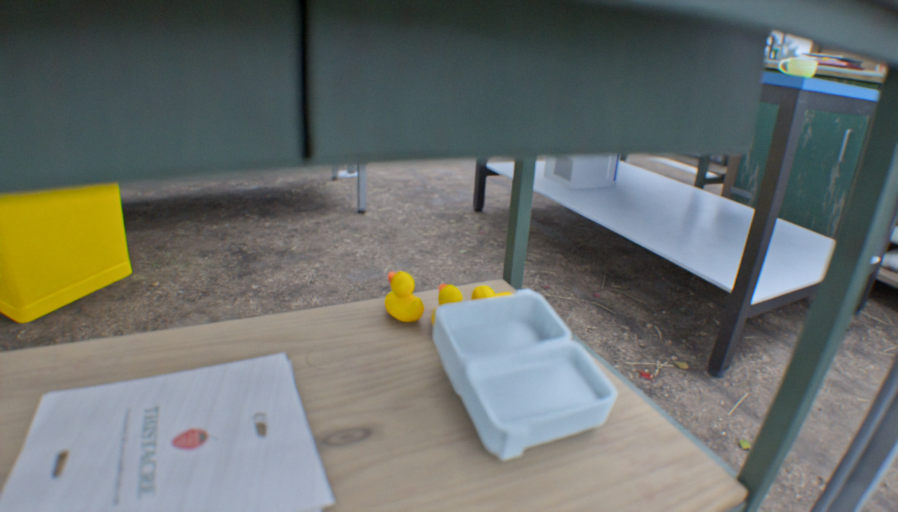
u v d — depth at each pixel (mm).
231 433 613
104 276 1503
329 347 826
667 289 1700
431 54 340
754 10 248
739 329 1157
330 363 784
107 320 1320
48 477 504
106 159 279
